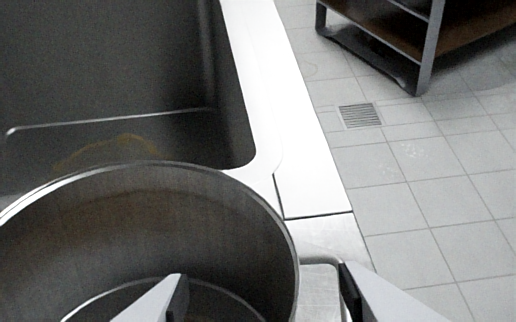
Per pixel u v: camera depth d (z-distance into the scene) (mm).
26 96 1406
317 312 622
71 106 1441
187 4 1327
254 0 1108
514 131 2226
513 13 2526
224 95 1243
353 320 163
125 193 570
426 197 1985
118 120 1473
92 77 1402
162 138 1422
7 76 1368
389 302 149
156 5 1317
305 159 792
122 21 1328
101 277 625
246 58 966
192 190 564
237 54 975
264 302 595
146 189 570
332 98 2383
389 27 2452
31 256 547
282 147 809
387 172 2073
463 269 1771
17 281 541
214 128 1447
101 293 636
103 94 1434
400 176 2058
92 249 597
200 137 1423
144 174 558
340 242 690
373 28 2448
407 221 1909
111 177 555
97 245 597
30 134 1437
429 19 2167
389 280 1745
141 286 644
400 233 1873
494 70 2514
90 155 1380
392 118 2288
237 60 962
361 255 676
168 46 1383
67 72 1384
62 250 574
